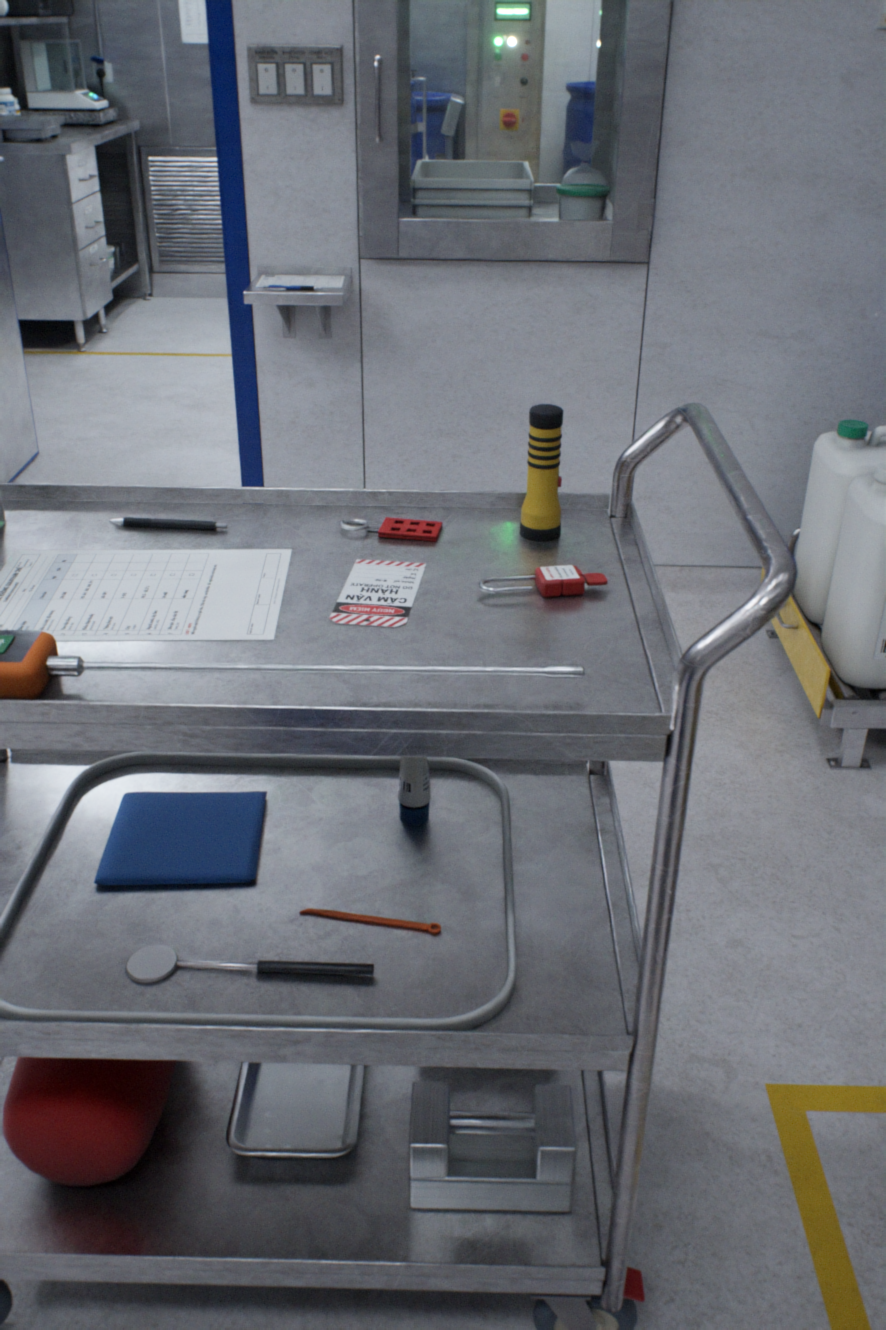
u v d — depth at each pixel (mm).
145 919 1306
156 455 4319
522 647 1105
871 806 2461
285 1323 1485
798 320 2943
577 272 2899
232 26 2659
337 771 1562
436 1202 1383
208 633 1122
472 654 1092
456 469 3146
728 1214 1626
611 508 1395
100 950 1263
